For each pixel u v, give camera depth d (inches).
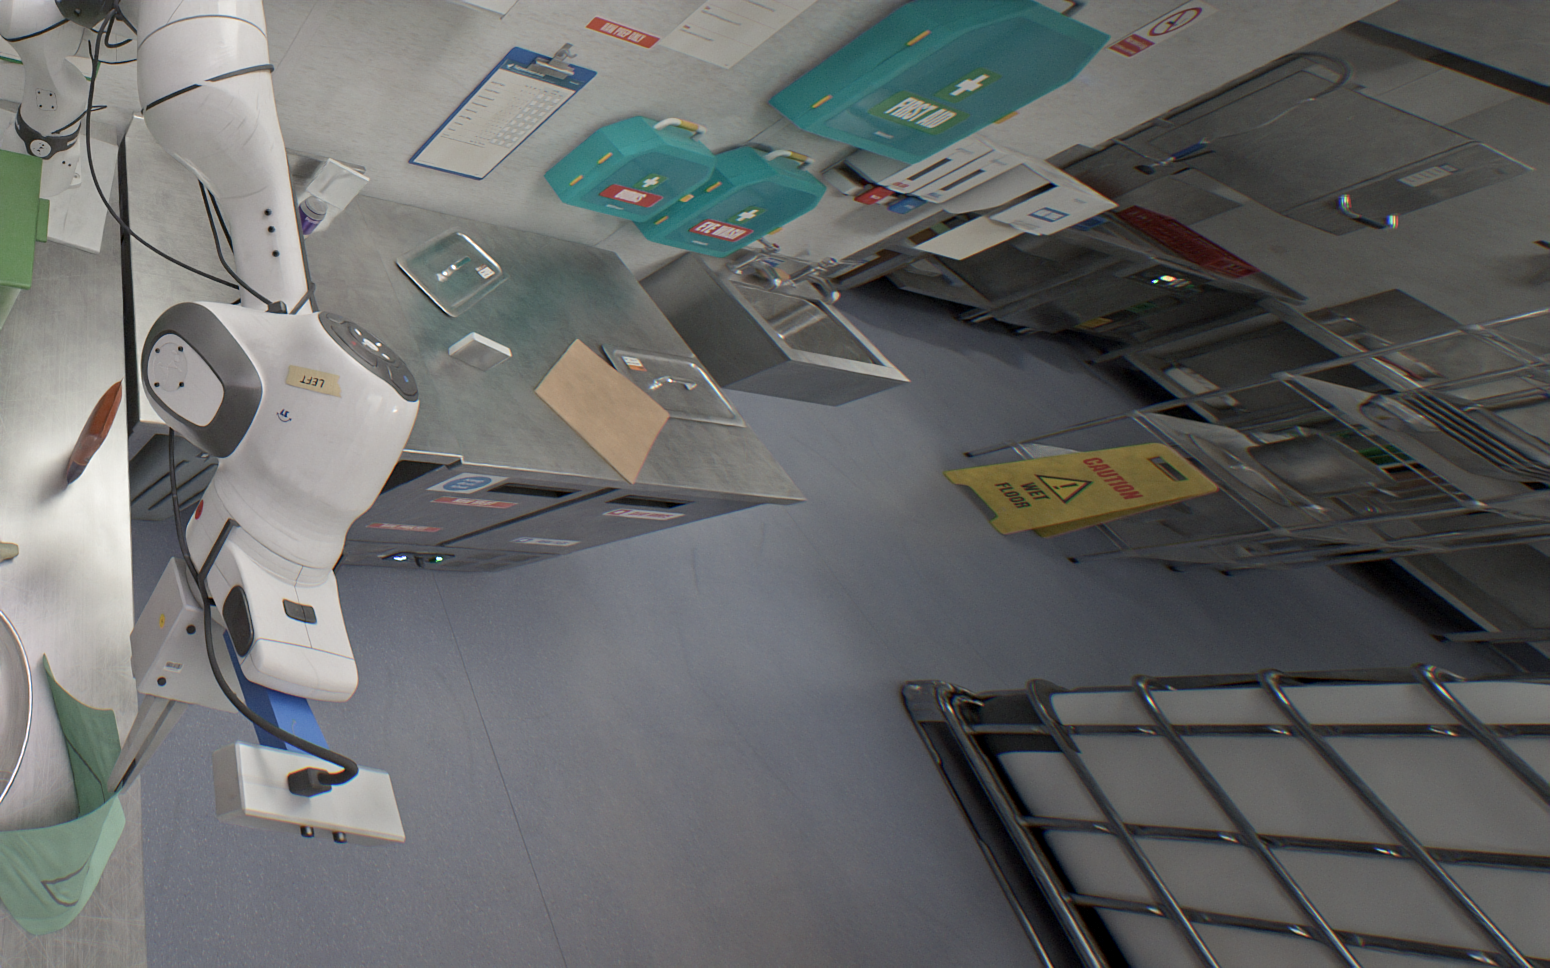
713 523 89.76
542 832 56.77
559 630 70.92
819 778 68.42
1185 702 62.03
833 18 44.91
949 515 108.44
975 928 62.69
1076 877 63.42
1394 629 128.73
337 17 44.39
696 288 65.95
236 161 18.13
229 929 46.28
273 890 48.49
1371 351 89.79
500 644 67.66
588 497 48.01
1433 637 131.46
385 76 48.52
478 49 46.65
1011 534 110.24
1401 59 133.95
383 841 10.62
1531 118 140.80
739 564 85.97
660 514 51.72
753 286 65.75
